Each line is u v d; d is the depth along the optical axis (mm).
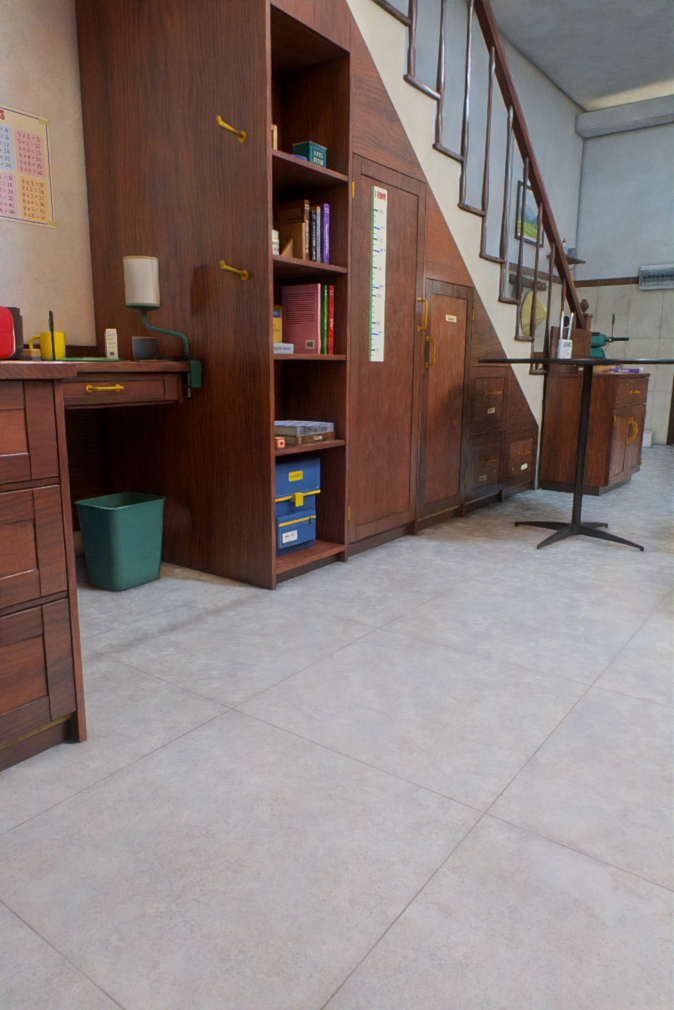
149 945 912
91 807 1192
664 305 6471
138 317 2524
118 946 910
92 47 2442
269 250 2119
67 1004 828
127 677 1684
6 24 2285
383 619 2075
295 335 2501
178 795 1226
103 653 1821
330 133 2403
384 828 1142
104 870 1045
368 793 1235
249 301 2194
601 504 3804
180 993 843
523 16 4801
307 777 1281
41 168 2435
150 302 2247
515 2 4617
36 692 1303
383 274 2636
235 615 2100
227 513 2408
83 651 1833
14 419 1201
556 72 5715
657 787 1258
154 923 947
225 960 889
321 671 1722
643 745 1397
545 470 4195
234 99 2103
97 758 1339
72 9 2457
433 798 1222
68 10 2446
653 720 1495
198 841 1109
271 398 2211
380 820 1162
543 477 4210
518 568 2602
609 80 5872
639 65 5578
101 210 2552
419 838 1119
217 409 2356
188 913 964
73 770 1300
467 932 935
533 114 5676
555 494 4089
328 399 2589
